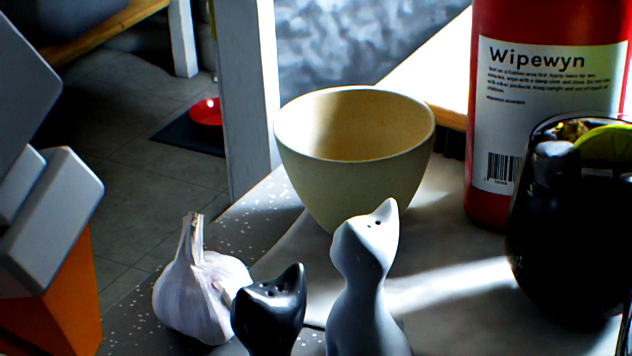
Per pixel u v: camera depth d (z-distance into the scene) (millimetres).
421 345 628
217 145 2688
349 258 531
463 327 642
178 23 2885
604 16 624
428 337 634
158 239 2373
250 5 1525
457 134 793
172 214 2451
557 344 629
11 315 203
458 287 673
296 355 624
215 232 722
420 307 657
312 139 728
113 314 654
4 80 177
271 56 1522
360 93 726
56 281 196
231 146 1991
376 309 557
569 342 631
